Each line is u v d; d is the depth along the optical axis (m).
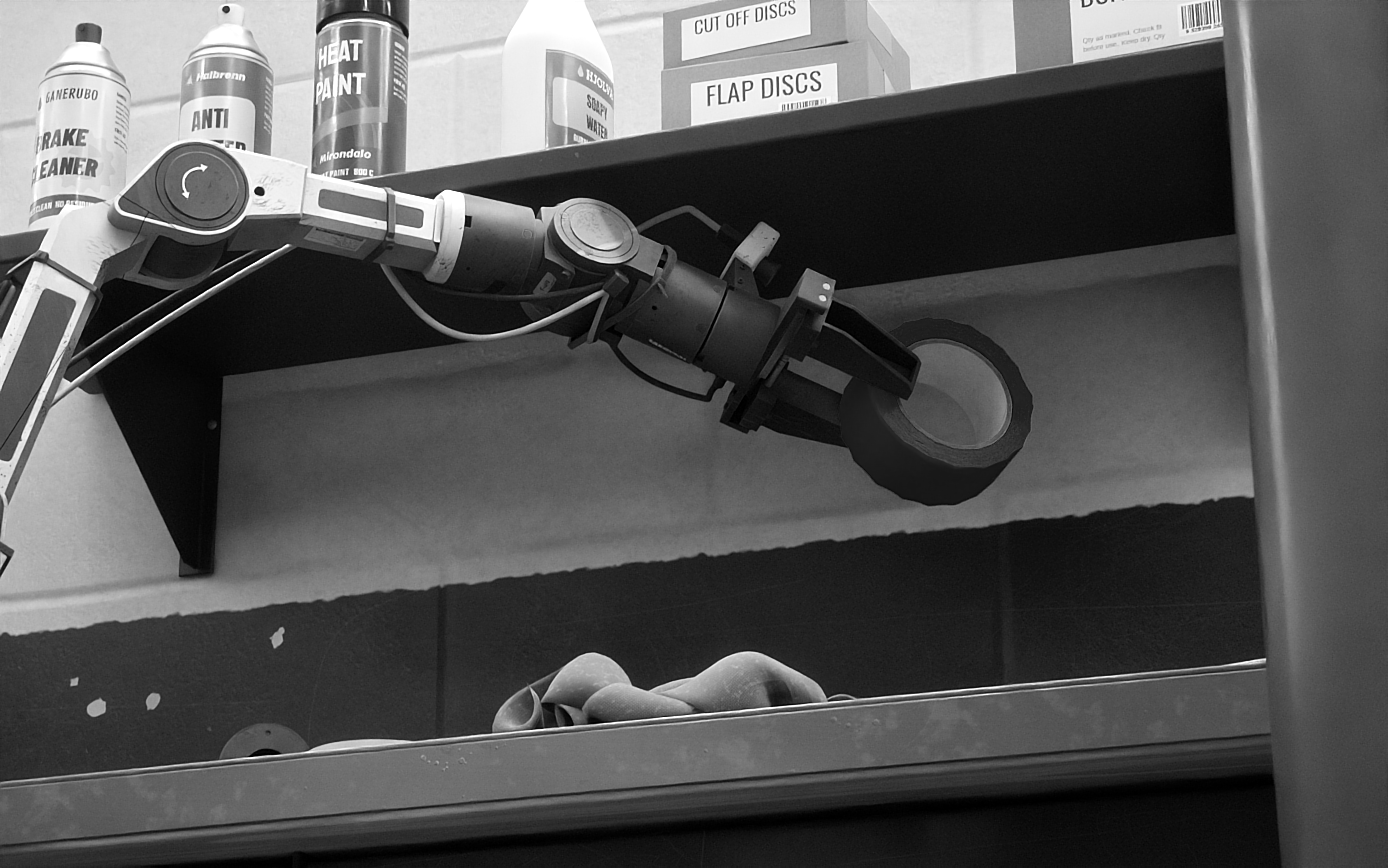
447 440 2.118
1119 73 1.754
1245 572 1.887
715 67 1.914
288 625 2.113
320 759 1.387
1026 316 1.996
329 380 2.169
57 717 2.153
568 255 1.811
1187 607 1.892
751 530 2.014
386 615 2.089
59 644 2.173
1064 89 1.763
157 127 2.299
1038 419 1.969
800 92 1.889
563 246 1.811
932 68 2.083
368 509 2.122
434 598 2.080
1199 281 1.962
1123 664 1.894
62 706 2.155
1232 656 1.872
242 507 2.159
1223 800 1.287
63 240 1.701
